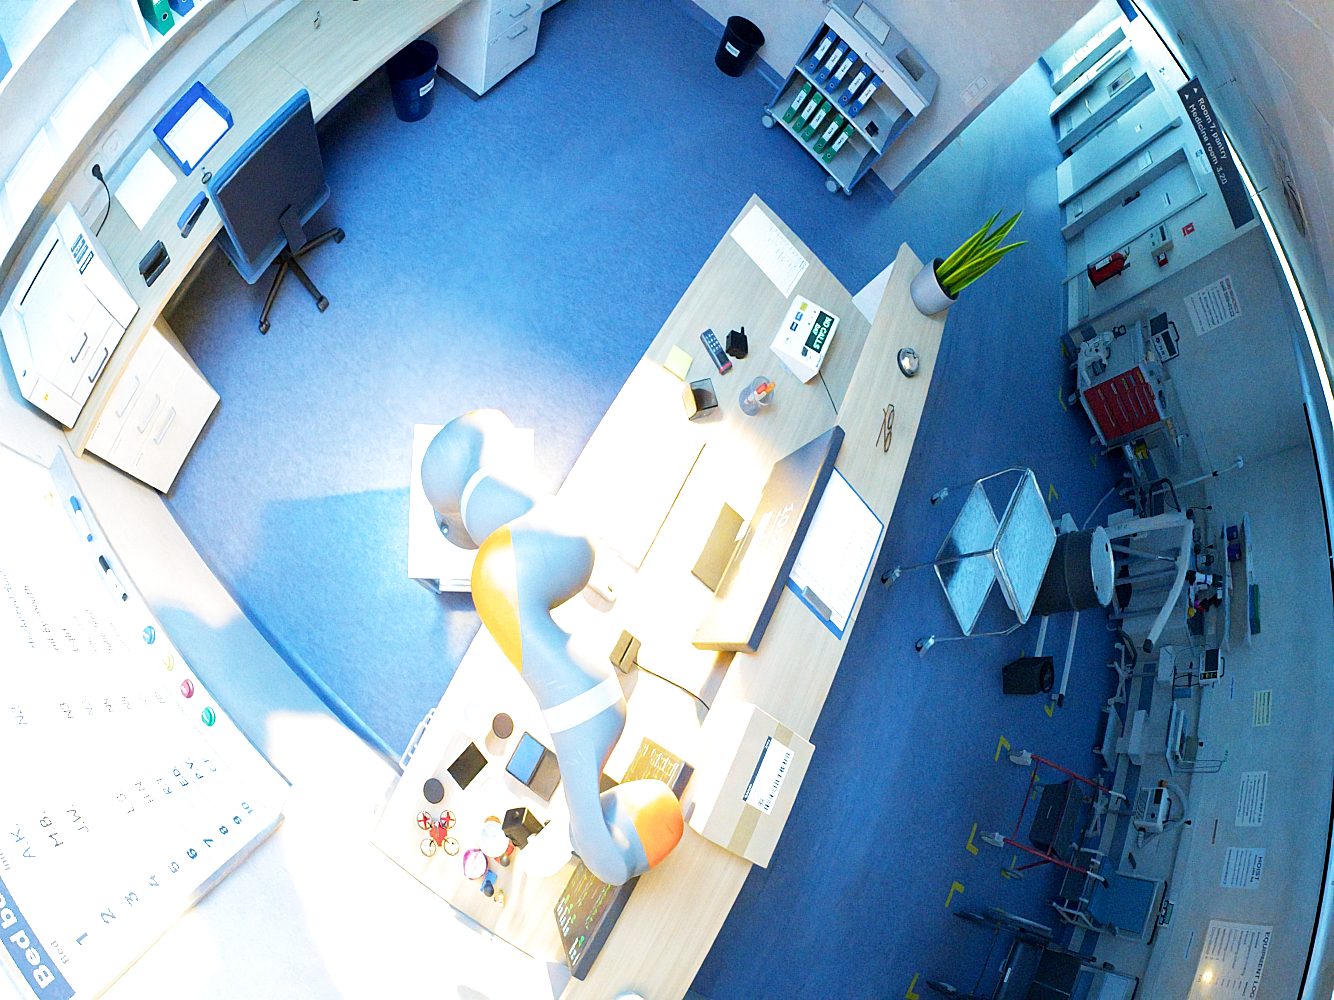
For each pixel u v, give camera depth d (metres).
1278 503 2.652
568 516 0.828
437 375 2.070
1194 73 1.987
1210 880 2.042
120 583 0.707
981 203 4.070
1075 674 3.512
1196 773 2.648
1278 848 1.525
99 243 0.825
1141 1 2.870
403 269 2.071
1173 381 3.487
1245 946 1.401
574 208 2.438
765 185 2.945
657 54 2.848
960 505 3.128
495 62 2.136
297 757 1.113
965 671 2.932
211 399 1.522
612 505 1.479
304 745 1.208
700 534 1.577
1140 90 4.214
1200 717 2.850
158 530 1.215
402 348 2.026
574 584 0.810
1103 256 3.994
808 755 1.093
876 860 2.482
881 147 2.702
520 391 2.199
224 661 1.111
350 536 1.836
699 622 1.531
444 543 1.399
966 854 2.746
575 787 0.725
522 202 2.339
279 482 1.738
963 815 2.774
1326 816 1.165
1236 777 2.239
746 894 2.192
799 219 2.996
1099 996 2.323
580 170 2.488
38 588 0.415
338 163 1.998
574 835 0.734
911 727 2.697
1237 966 1.377
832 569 1.306
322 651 1.719
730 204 2.809
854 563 1.337
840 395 1.876
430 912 1.025
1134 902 2.530
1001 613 3.157
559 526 0.801
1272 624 2.393
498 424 1.075
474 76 2.164
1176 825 2.439
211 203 1.110
